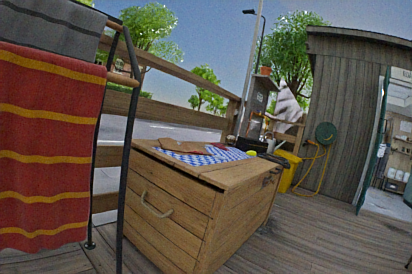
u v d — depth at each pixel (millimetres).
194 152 877
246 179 654
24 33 390
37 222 365
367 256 958
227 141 1468
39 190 370
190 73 1163
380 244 1102
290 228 1429
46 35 442
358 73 2273
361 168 2214
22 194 333
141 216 828
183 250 668
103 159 887
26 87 311
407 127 3369
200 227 621
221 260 810
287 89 3768
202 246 610
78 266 642
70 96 397
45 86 351
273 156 1332
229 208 678
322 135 2486
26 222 337
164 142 859
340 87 2469
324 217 1722
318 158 2657
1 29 315
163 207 738
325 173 2567
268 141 2011
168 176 728
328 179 2528
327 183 2531
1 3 279
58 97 373
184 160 730
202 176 603
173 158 728
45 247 384
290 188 2678
